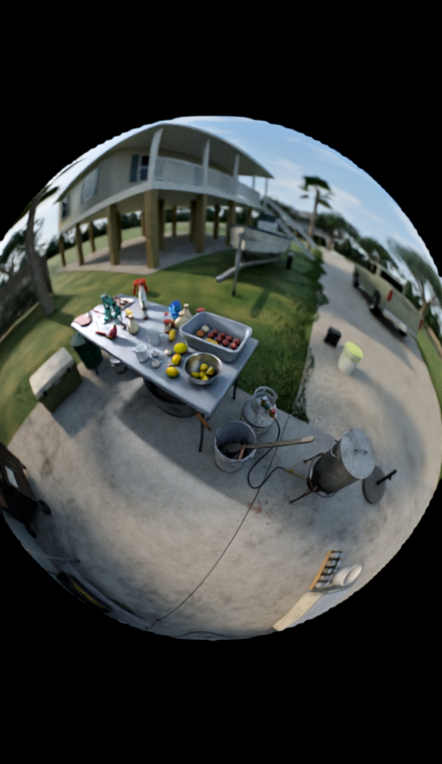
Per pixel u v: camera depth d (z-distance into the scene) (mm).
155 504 1238
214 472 1463
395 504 937
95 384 1996
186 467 1478
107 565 762
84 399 1838
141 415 1782
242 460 1210
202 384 1038
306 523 1125
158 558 926
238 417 1836
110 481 1304
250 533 1114
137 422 1726
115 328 1339
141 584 713
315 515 1162
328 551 873
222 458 1256
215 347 1161
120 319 1465
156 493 1302
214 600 674
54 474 1194
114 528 1031
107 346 1318
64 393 1745
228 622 441
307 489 1338
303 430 1748
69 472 1261
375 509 1025
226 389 1106
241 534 1111
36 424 1497
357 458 799
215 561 951
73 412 1705
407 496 902
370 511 1033
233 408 1904
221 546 1042
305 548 962
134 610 424
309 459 1433
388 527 755
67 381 1741
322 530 1049
